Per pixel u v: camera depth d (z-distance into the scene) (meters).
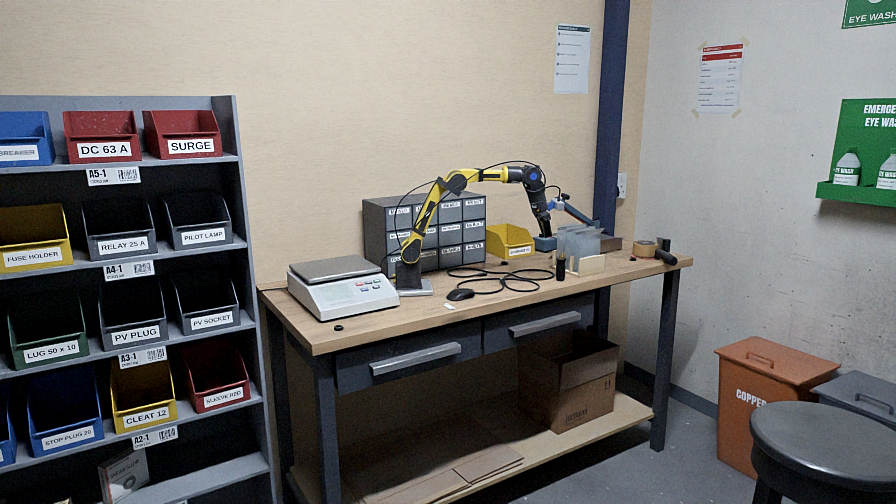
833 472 1.276
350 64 2.108
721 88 2.577
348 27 2.076
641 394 3.088
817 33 2.225
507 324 1.949
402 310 1.799
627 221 3.064
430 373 2.601
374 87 2.175
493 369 2.794
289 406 2.168
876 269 2.169
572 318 2.058
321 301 1.723
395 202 2.125
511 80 2.489
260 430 1.870
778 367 2.273
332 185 2.171
